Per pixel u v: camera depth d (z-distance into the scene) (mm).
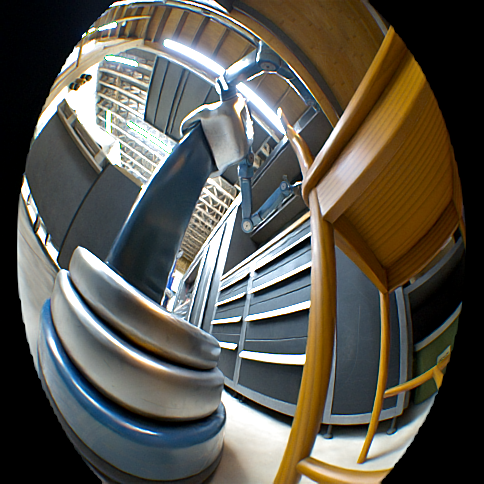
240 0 164
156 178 494
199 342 236
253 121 1895
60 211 487
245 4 167
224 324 1287
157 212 489
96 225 565
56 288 77
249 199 1210
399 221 151
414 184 92
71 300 88
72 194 620
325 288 123
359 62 194
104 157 903
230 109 670
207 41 1175
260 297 989
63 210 524
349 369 337
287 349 630
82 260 134
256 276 1134
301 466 52
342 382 336
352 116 101
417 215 115
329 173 153
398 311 242
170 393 142
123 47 566
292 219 1821
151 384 127
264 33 265
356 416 217
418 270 135
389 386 165
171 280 3316
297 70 342
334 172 143
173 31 877
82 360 69
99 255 552
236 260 2013
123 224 385
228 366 974
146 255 440
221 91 728
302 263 767
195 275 4817
